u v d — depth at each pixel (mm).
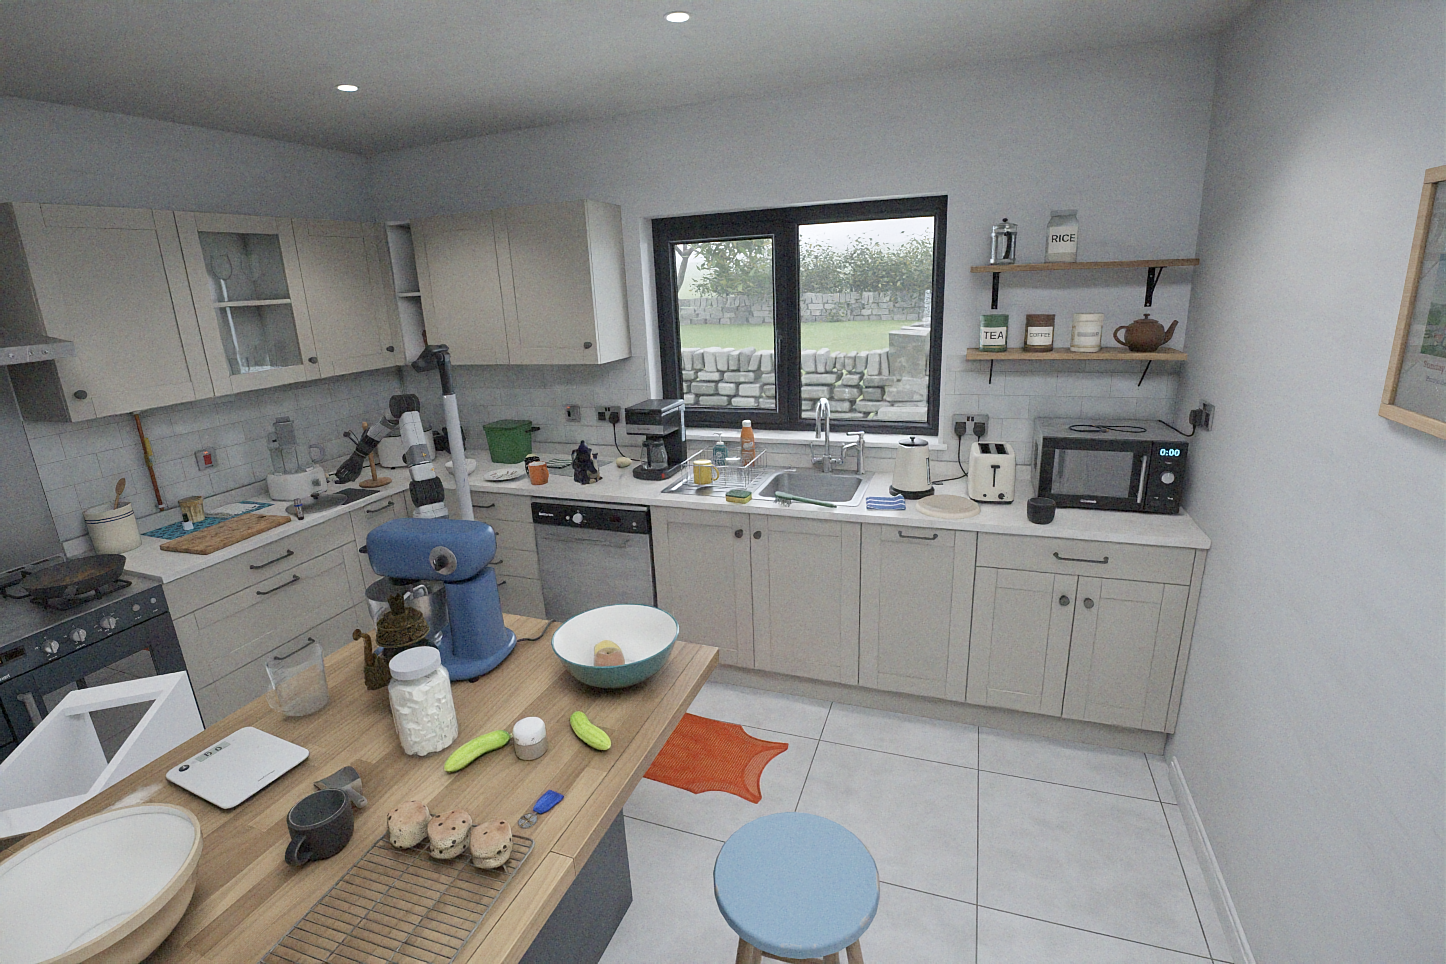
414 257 3501
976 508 2479
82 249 2196
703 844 2185
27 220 2044
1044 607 2406
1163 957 1722
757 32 2124
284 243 2878
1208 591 2136
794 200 2898
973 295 2751
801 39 2204
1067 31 2196
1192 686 2219
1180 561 2199
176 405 2794
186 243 2503
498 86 2549
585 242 2939
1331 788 1349
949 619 2545
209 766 1261
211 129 2854
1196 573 2191
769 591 2782
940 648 2590
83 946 763
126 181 2566
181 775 1237
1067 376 2702
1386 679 1199
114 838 981
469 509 2777
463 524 1572
